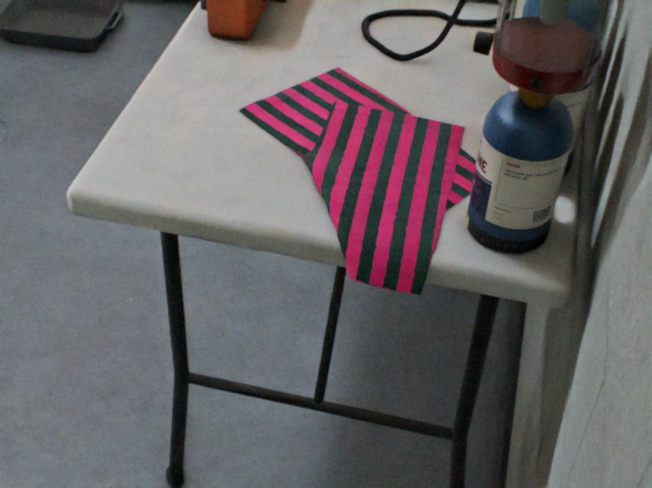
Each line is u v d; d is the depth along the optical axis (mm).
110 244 2184
